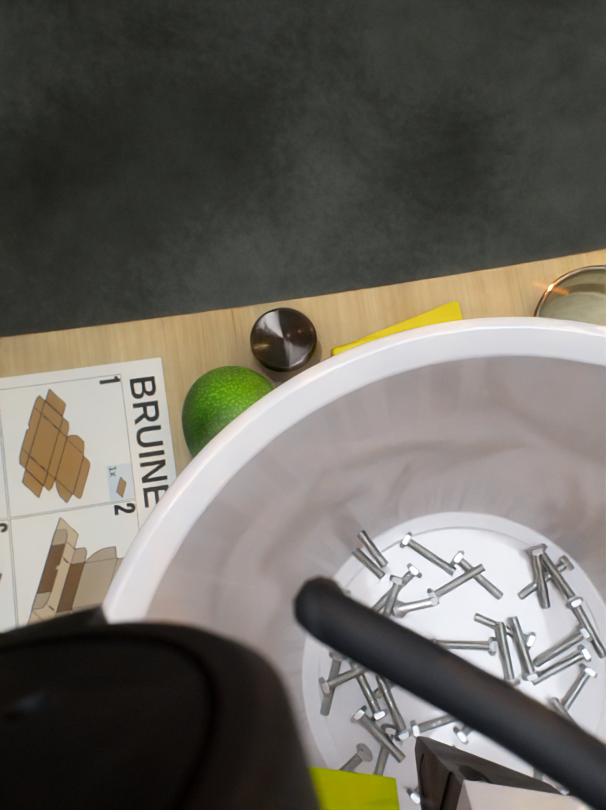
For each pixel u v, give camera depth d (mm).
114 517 505
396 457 348
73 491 508
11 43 1502
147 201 1457
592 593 496
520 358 255
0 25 1507
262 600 362
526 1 1531
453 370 261
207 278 1434
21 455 511
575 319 503
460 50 1514
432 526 502
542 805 193
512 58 1513
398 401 278
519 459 371
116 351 525
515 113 1495
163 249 1442
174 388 521
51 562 500
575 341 250
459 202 1465
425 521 502
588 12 1528
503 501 460
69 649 61
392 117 1491
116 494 508
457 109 1495
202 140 1478
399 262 1444
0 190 1455
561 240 1454
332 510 372
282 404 245
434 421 312
